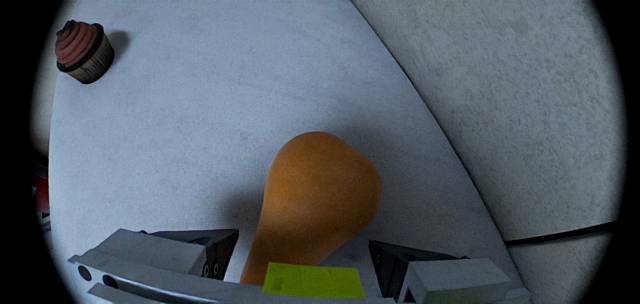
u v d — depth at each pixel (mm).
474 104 172
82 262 64
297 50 242
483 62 149
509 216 171
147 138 201
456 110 193
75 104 211
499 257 174
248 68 232
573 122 103
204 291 71
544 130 122
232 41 244
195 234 122
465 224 185
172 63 232
